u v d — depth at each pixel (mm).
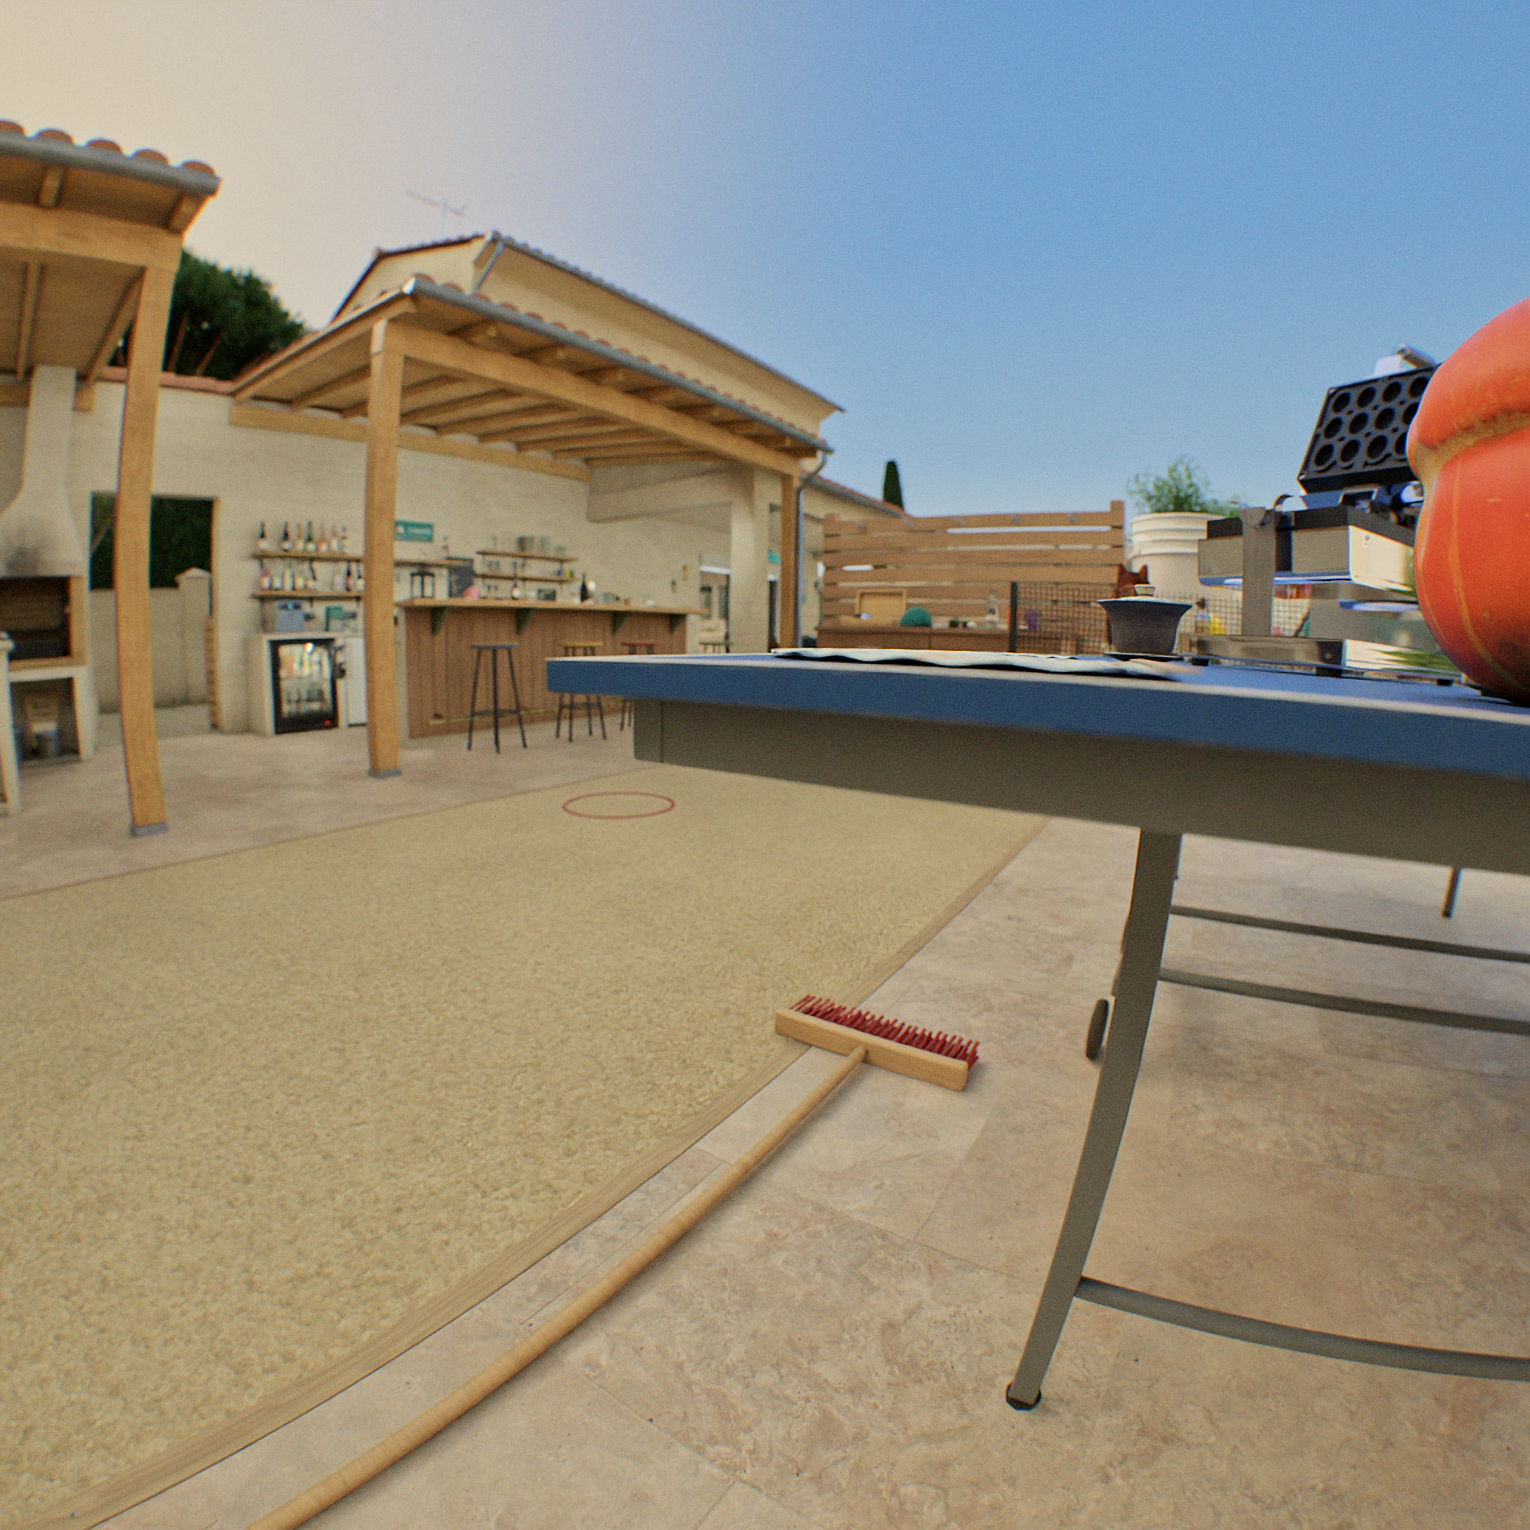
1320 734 167
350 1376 552
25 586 3909
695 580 11105
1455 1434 360
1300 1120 974
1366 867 2300
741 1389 609
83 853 2163
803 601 13803
